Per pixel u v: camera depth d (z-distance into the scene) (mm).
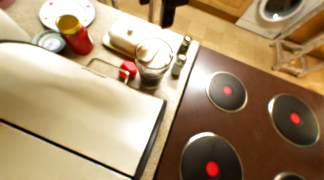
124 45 437
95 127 207
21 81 222
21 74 230
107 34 469
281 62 1639
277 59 1852
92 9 501
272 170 401
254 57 1801
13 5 474
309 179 407
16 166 170
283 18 1645
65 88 236
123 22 441
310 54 1980
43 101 211
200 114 433
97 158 189
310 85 1764
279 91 515
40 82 230
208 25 1900
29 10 476
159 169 358
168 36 527
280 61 1659
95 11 519
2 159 170
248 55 1799
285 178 390
